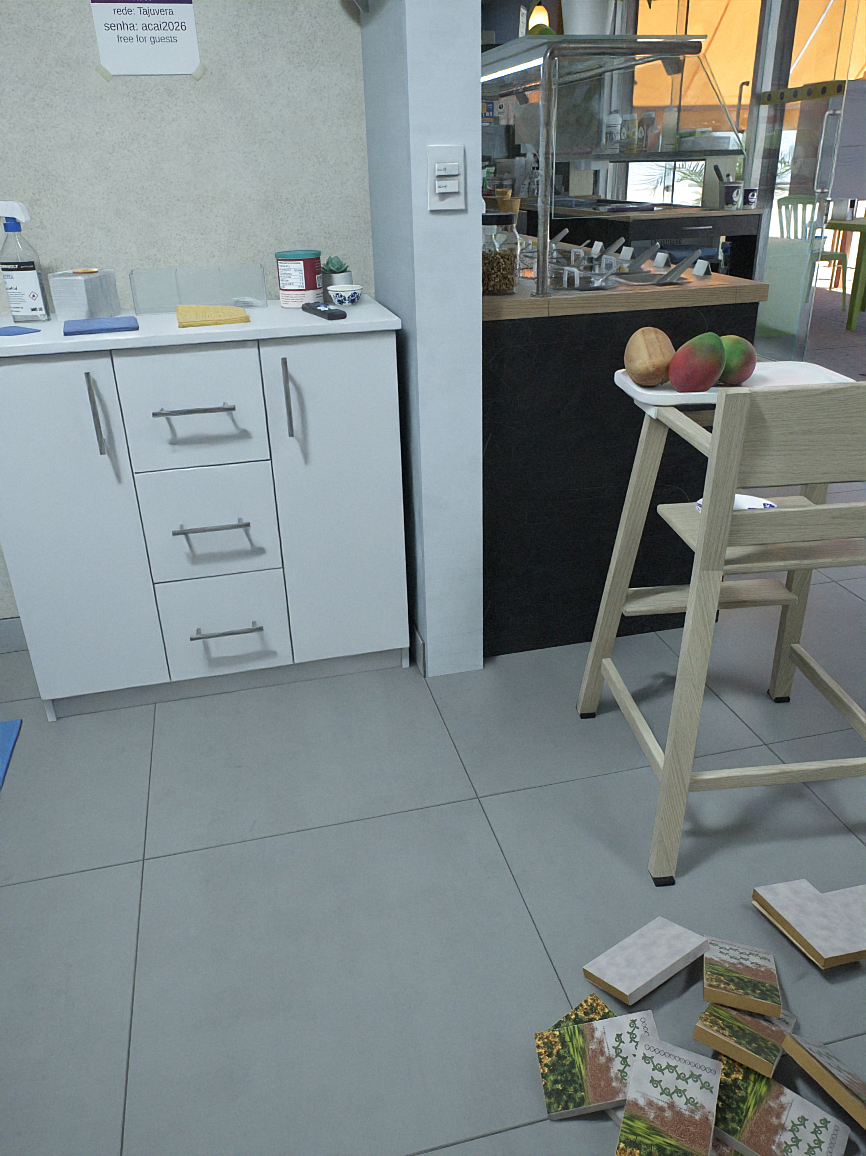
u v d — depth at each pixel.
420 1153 1.148
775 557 1.470
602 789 1.797
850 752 1.885
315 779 1.851
